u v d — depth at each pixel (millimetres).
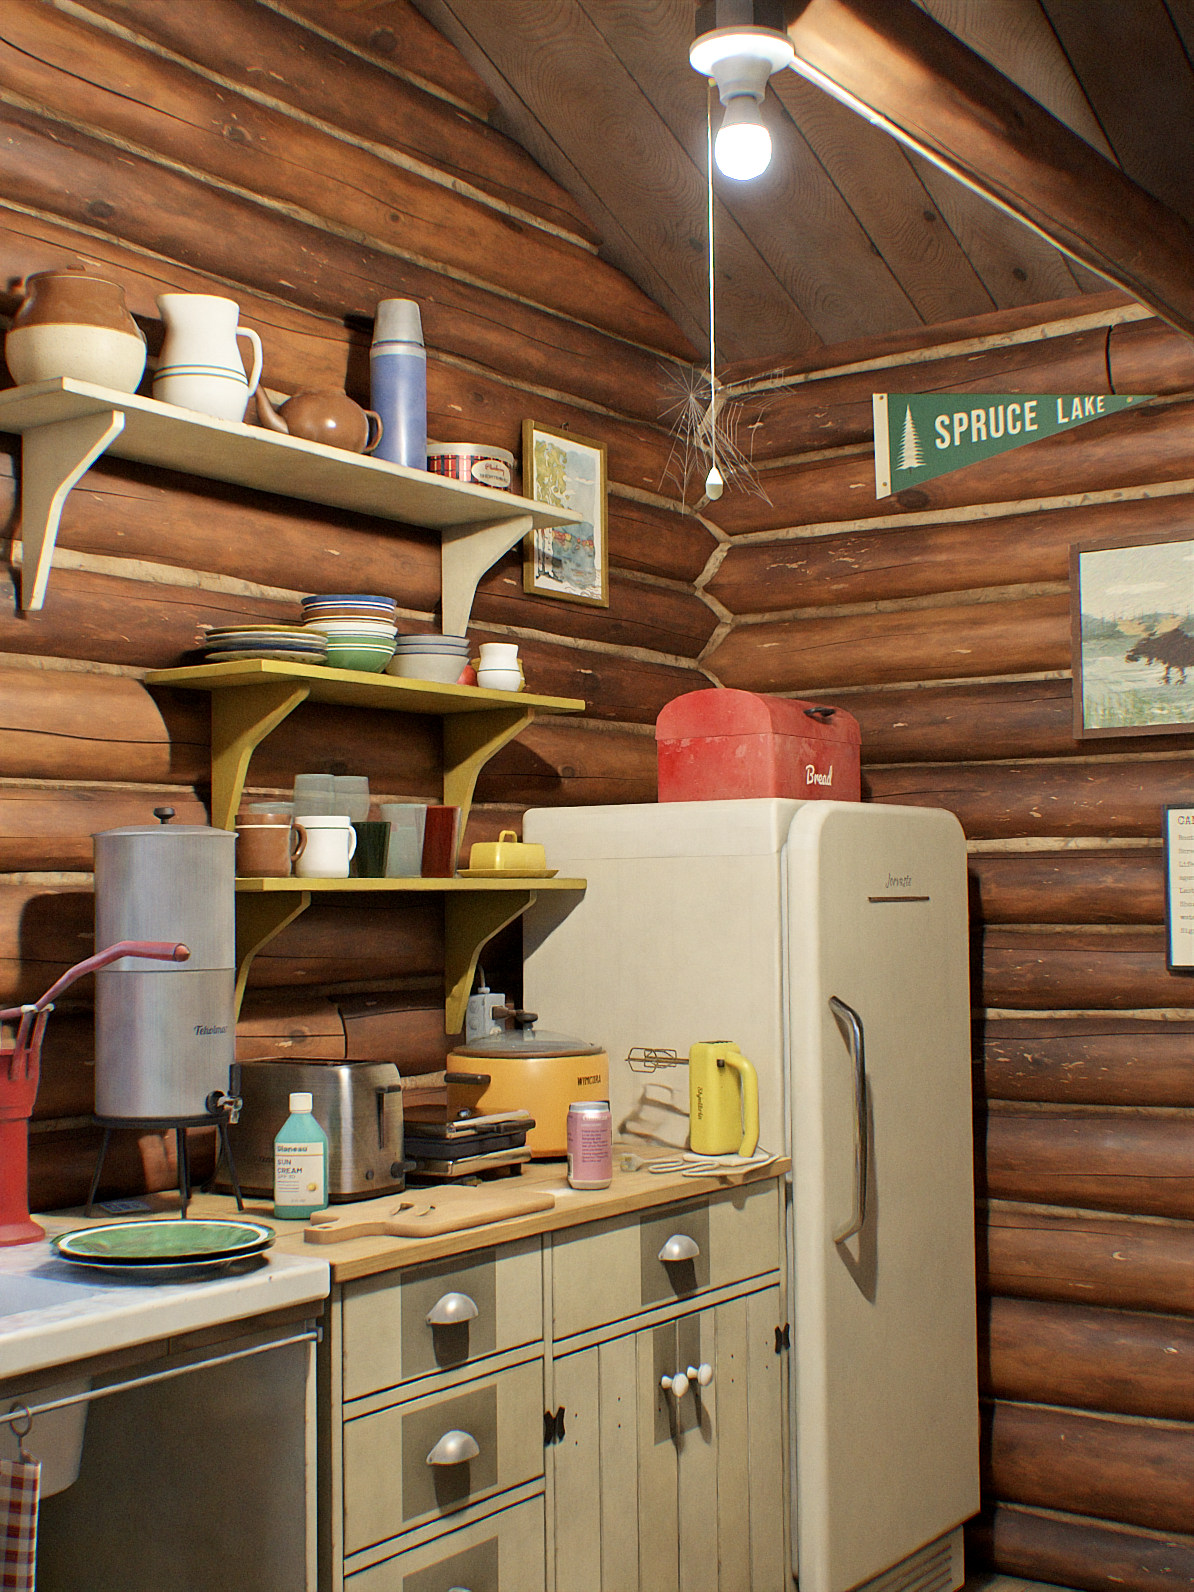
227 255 3137
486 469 3287
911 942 3510
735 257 3954
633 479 4078
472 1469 2527
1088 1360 3739
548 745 3772
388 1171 2812
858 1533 3270
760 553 4230
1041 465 3858
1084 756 3835
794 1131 3233
